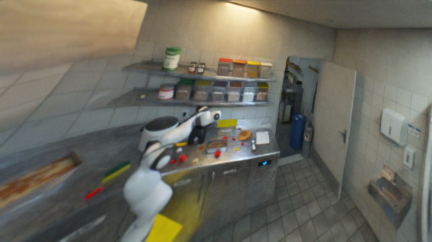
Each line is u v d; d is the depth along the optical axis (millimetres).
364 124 1991
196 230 1102
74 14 491
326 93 2622
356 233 1363
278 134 3075
